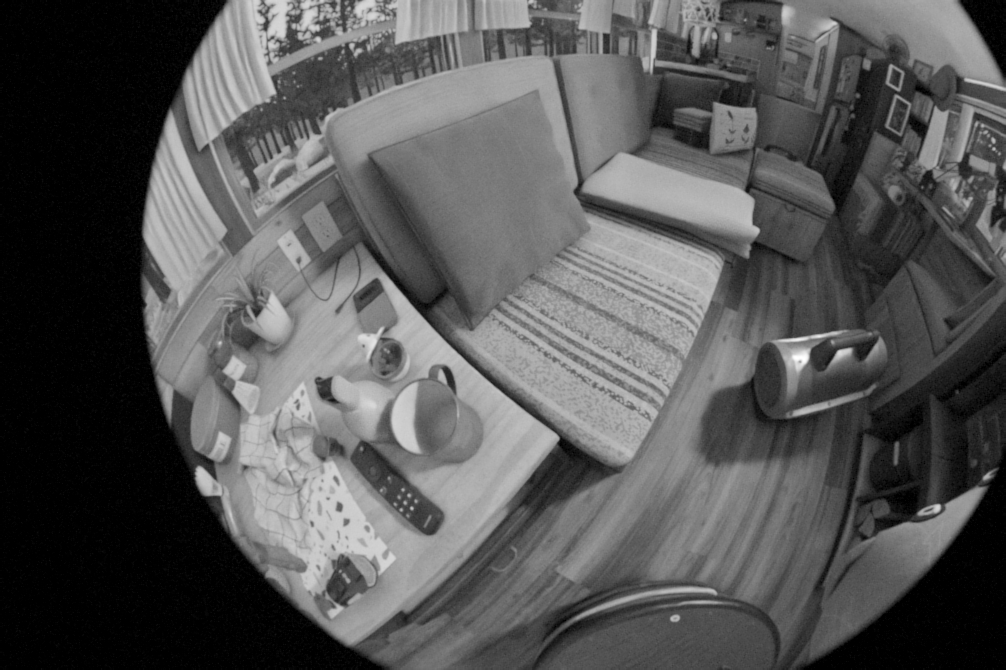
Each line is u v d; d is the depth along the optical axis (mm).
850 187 1542
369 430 189
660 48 1447
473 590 335
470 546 355
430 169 393
